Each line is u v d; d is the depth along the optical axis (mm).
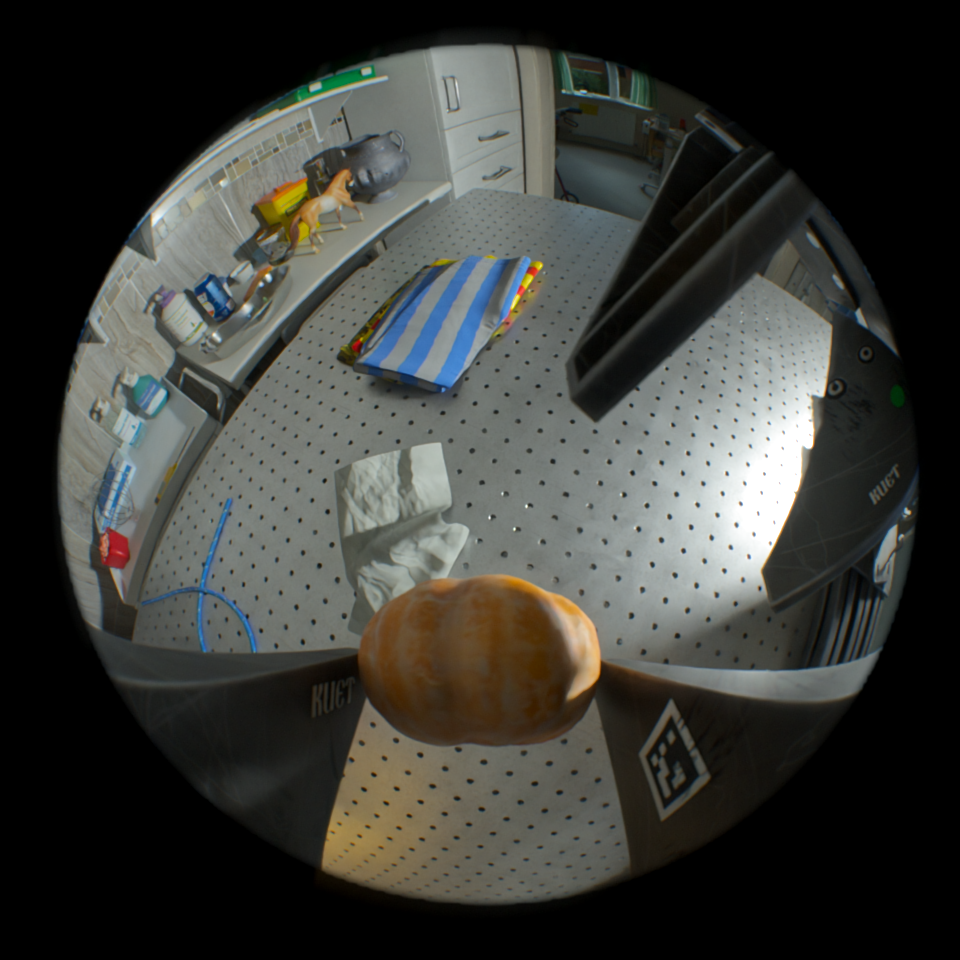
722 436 325
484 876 160
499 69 480
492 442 343
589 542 297
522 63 475
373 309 443
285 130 428
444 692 52
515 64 481
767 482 300
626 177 2448
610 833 178
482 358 386
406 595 68
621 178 2427
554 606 67
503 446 340
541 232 496
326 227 677
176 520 340
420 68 345
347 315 444
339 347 418
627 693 60
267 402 395
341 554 310
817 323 396
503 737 52
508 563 296
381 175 589
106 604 451
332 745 51
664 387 354
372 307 445
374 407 374
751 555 274
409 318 390
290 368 415
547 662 55
